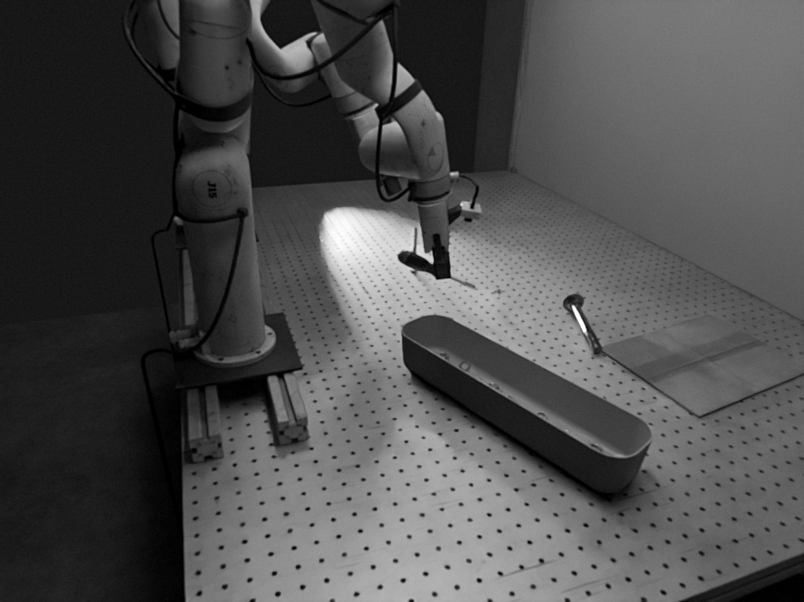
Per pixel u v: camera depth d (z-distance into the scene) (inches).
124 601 52.25
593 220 63.85
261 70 27.33
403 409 33.14
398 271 50.19
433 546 24.77
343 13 27.84
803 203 42.68
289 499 26.89
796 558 24.87
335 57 27.45
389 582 23.16
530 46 73.77
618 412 29.51
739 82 46.32
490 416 31.59
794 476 29.05
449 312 43.76
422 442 30.68
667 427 32.31
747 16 44.81
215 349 33.38
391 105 29.38
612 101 60.80
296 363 33.78
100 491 63.89
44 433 72.07
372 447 30.23
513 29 91.96
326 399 33.77
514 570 23.81
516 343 39.99
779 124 43.60
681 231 54.31
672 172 54.36
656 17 53.53
